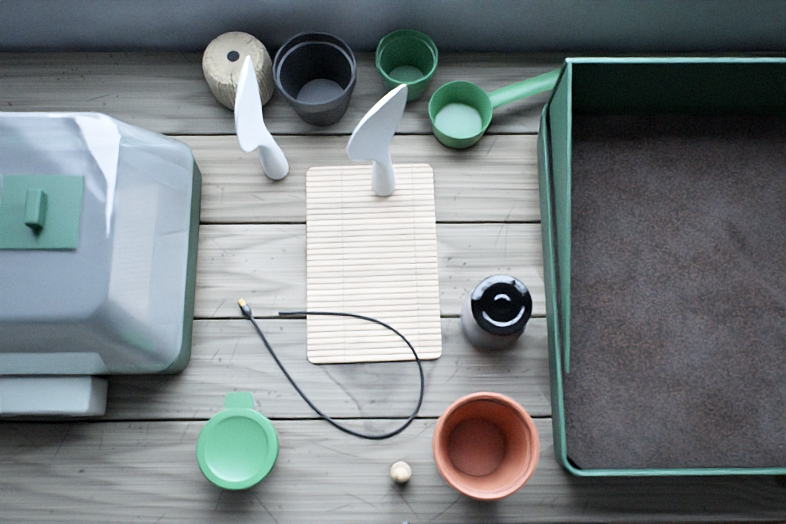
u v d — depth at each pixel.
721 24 0.870
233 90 0.809
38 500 0.757
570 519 0.760
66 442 0.772
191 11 0.834
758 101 0.791
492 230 0.835
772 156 0.817
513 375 0.795
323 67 0.854
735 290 0.776
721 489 0.769
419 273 0.818
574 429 0.740
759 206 0.799
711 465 0.733
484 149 0.859
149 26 0.864
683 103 0.794
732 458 0.735
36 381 0.735
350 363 0.796
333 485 0.765
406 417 0.785
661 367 0.753
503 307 0.717
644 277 0.780
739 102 0.793
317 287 0.812
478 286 0.723
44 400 0.731
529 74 0.883
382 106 0.671
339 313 0.802
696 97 0.781
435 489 0.765
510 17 0.855
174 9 0.831
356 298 0.810
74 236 0.629
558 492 0.766
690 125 0.822
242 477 0.715
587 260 0.783
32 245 0.627
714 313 0.774
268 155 0.787
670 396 0.748
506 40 0.902
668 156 0.810
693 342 0.760
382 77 0.821
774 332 0.767
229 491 0.762
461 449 0.771
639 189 0.803
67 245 0.627
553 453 0.776
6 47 0.907
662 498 0.766
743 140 0.821
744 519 0.762
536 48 0.919
